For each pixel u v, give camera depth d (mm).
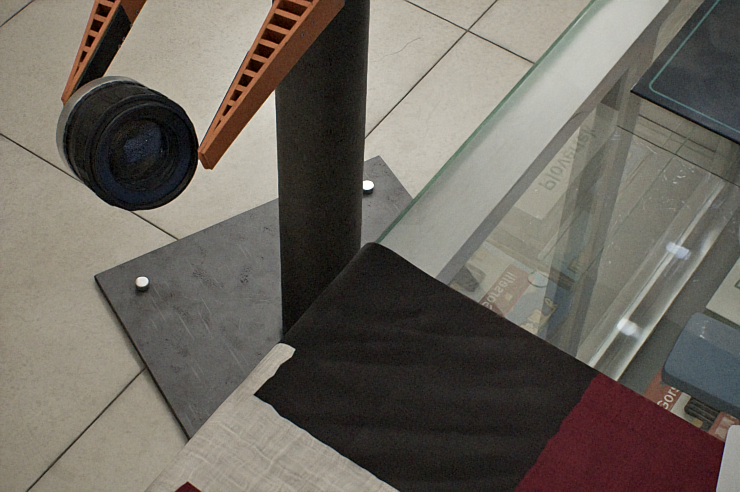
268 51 779
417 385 804
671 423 793
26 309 1950
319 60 1469
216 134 759
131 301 1947
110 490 1785
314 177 1613
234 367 1887
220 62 2250
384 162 2115
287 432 781
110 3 793
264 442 776
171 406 1848
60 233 2031
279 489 761
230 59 2254
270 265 1992
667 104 940
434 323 830
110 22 790
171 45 2269
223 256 1999
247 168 2117
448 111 2199
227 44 2274
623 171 907
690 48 973
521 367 813
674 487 769
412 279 848
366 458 774
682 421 794
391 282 845
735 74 959
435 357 815
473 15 2332
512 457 777
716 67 963
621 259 864
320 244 1708
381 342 820
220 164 2120
